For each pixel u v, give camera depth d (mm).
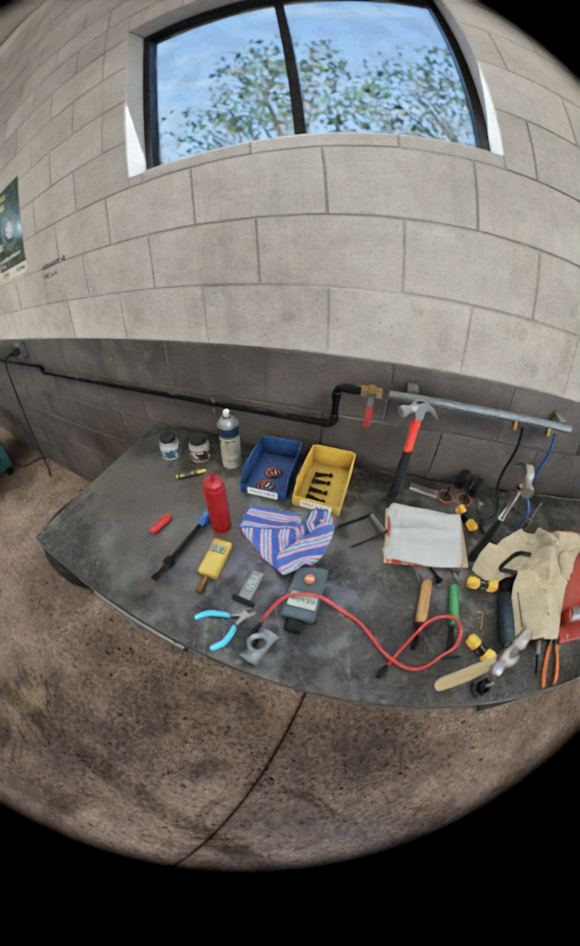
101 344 1238
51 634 1029
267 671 422
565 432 502
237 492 879
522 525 562
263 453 1026
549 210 322
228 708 797
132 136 703
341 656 429
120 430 1514
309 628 499
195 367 1070
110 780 344
